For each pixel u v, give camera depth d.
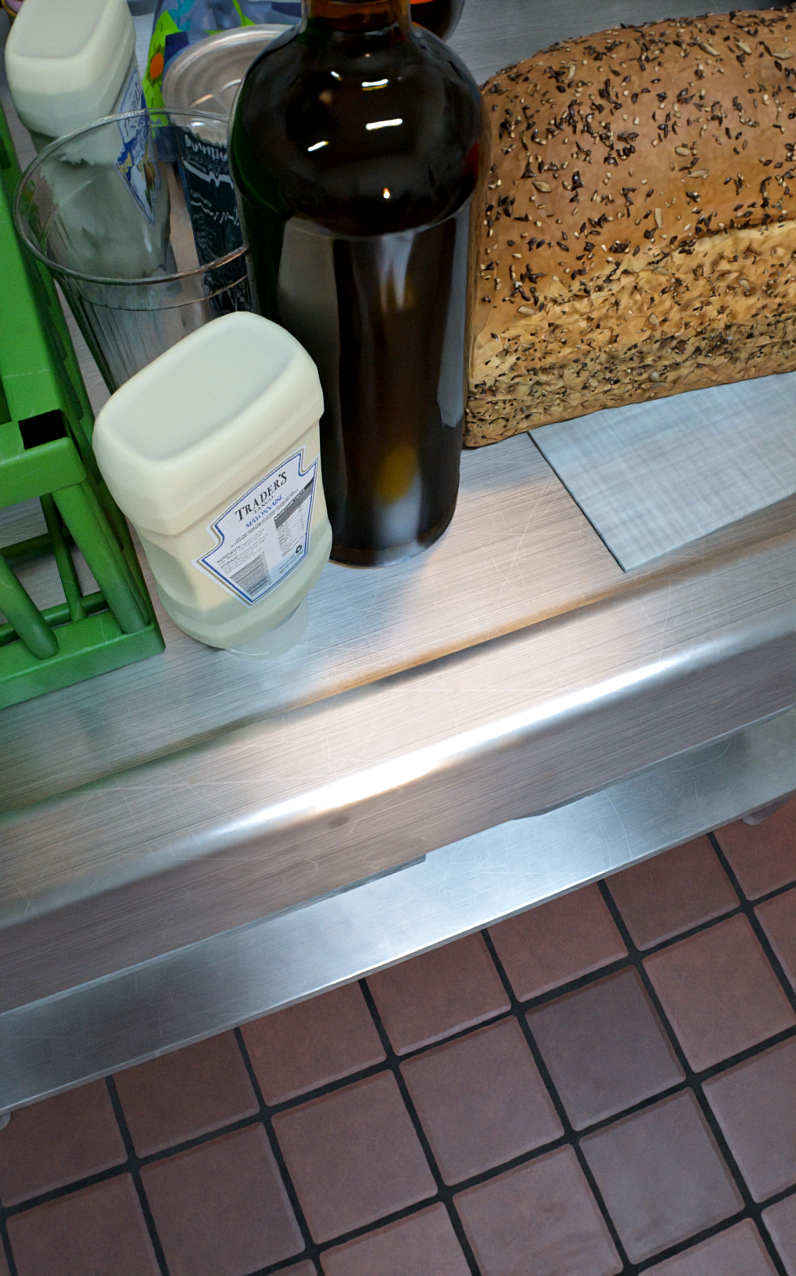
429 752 0.309
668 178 0.344
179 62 0.399
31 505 0.432
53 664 0.376
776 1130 1.112
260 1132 1.099
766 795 1.025
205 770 0.303
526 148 0.341
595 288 0.367
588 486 0.441
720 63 0.337
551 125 0.337
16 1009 0.890
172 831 0.295
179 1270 1.033
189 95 0.391
